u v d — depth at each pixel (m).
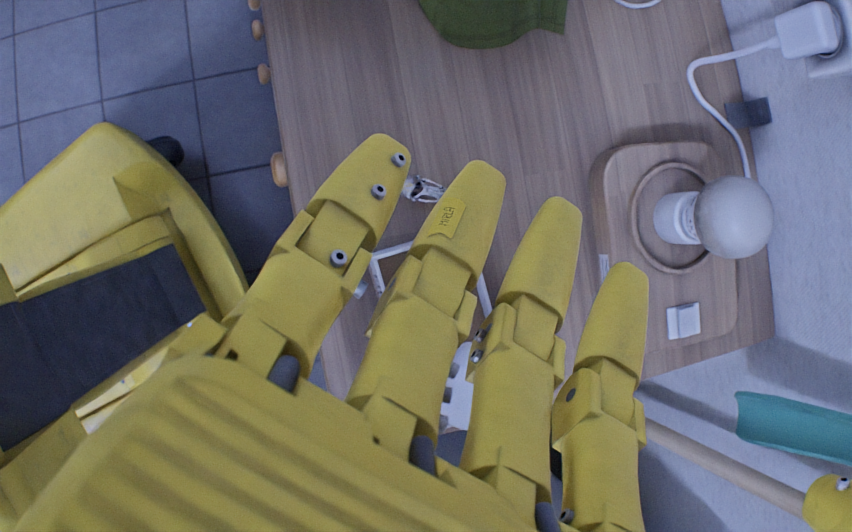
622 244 0.530
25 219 0.904
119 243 0.855
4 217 0.897
